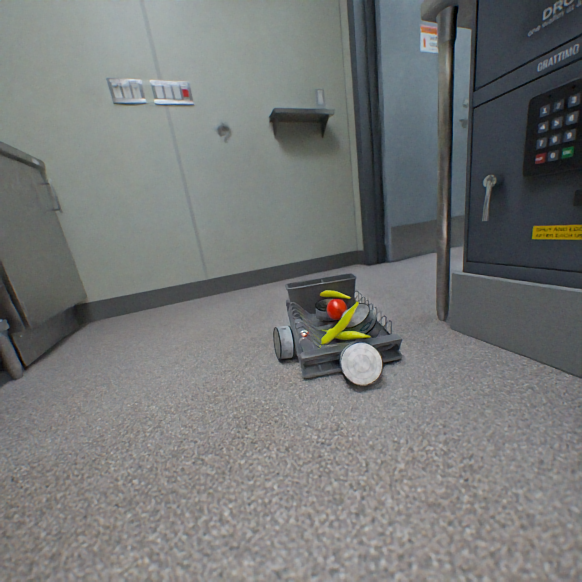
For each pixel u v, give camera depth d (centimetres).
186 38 142.4
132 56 135.4
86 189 139.0
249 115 162.0
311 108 175.6
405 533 33.5
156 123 144.9
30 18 119.2
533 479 37.7
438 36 70.2
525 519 33.3
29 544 38.3
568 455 40.4
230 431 54.6
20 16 118.0
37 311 102.9
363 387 62.6
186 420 59.6
